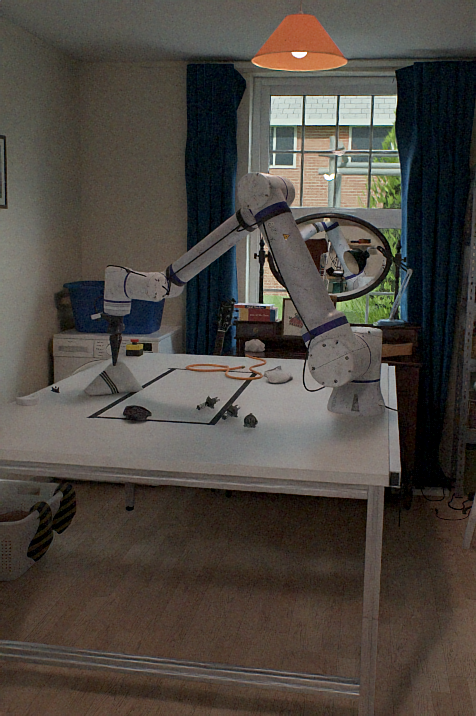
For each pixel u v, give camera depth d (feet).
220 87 15.443
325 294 8.876
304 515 13.960
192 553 12.217
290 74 15.830
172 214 16.401
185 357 13.297
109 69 16.179
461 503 14.754
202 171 15.734
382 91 15.898
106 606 10.445
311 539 12.873
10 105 13.269
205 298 16.152
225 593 10.890
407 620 10.232
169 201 16.373
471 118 14.873
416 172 15.195
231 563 11.879
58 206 15.465
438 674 8.987
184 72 15.968
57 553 12.114
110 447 7.723
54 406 9.448
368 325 15.463
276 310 15.317
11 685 8.601
